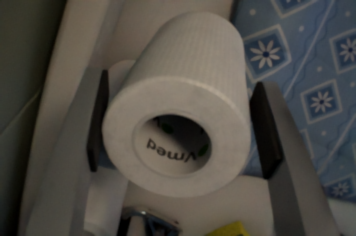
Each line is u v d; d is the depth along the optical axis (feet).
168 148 0.361
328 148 0.841
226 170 0.314
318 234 0.234
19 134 0.598
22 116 0.577
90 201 0.752
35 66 0.548
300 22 0.641
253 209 1.002
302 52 0.694
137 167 0.329
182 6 0.709
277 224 0.287
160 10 0.714
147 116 0.293
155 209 1.009
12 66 0.435
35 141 0.594
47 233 0.212
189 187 0.333
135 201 0.994
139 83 0.279
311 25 0.658
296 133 0.308
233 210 1.005
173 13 0.717
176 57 0.309
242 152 0.300
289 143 0.298
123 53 0.765
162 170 0.330
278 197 0.292
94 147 0.280
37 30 0.482
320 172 0.878
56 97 0.547
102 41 0.588
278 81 0.708
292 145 0.296
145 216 0.980
